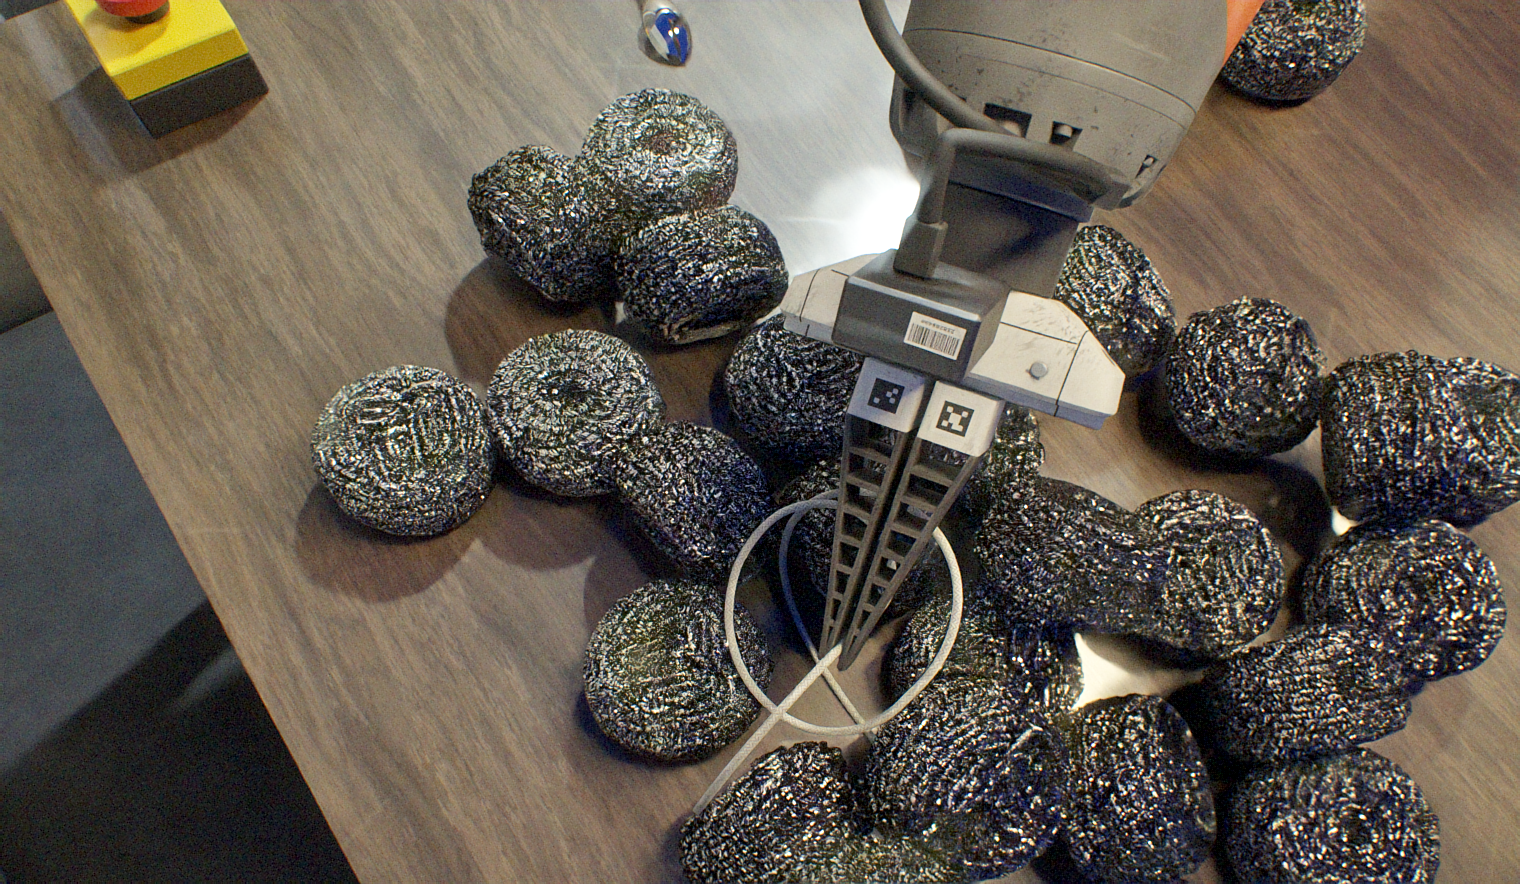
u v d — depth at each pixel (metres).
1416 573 0.534
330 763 0.521
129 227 0.622
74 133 0.643
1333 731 0.477
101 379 0.587
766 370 0.551
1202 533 0.550
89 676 1.235
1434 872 0.485
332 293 0.613
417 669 0.539
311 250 0.622
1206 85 0.381
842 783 0.467
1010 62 0.359
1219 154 0.678
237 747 1.215
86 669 1.238
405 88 0.666
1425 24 0.725
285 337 0.601
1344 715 0.472
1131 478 0.595
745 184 0.653
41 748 1.204
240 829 1.184
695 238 0.542
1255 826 0.498
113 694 1.229
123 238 0.619
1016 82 0.360
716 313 0.585
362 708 0.531
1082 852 0.472
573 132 0.660
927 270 0.348
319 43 0.675
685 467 0.507
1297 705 0.476
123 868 1.164
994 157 0.333
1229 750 0.518
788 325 0.442
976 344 0.340
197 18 0.610
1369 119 0.693
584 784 0.523
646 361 0.607
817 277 0.422
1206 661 0.560
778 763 0.461
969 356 0.337
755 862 0.444
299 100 0.659
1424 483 0.499
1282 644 0.485
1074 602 0.472
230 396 0.587
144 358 0.593
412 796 0.517
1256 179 0.672
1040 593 0.476
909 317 0.338
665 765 0.528
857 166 0.661
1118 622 0.479
